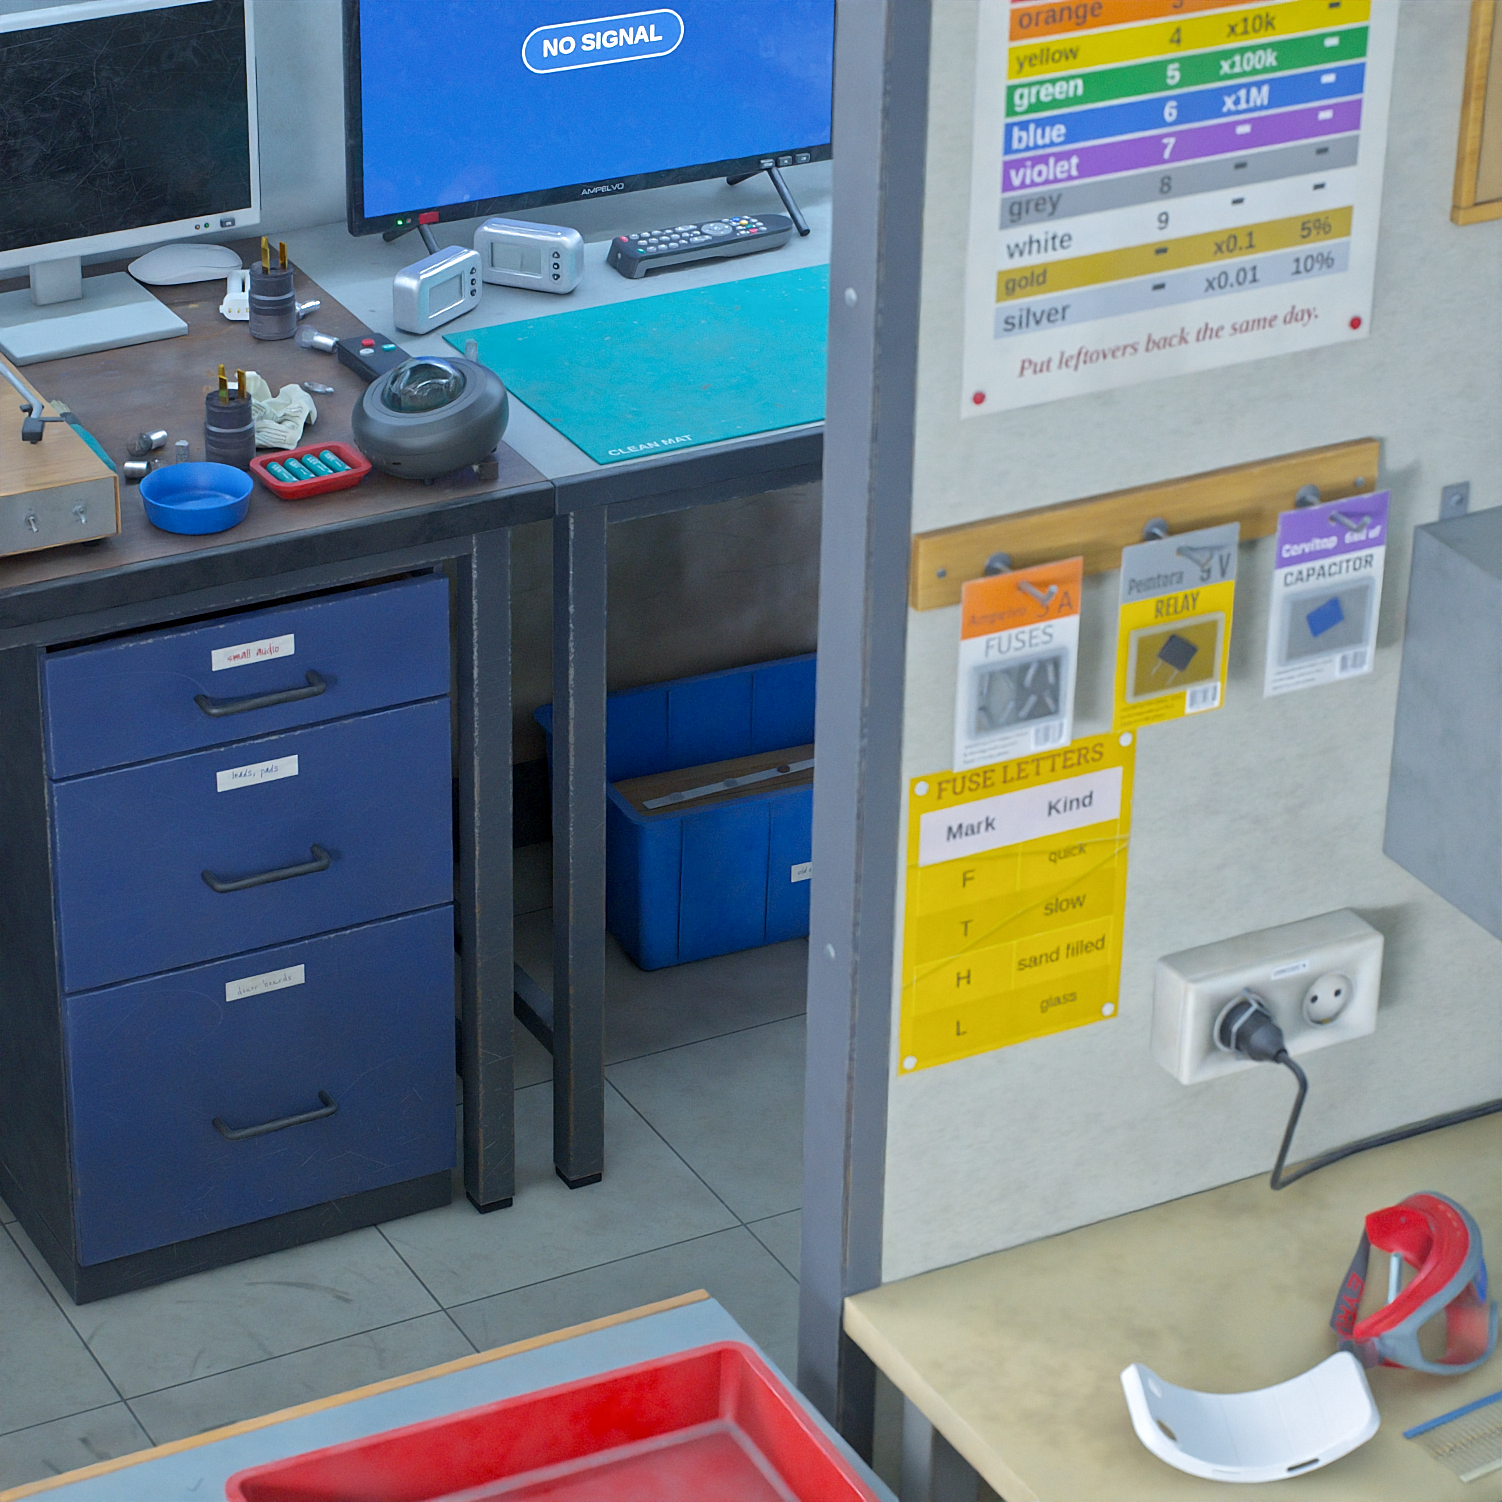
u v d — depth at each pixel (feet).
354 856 13.889
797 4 15.171
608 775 16.693
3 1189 14.691
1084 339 8.925
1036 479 9.028
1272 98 8.890
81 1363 13.930
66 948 13.527
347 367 14.240
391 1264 14.439
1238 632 9.467
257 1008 13.961
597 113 14.996
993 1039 9.629
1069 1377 9.488
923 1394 9.487
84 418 13.847
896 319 8.679
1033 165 8.681
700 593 16.791
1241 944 9.811
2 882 13.935
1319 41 8.885
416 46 14.574
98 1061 13.760
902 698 9.094
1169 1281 9.810
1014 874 9.453
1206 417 9.171
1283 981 9.769
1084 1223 10.009
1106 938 9.660
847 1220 9.646
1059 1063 9.759
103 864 13.460
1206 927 9.795
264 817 13.666
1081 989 9.689
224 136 14.441
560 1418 9.322
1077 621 9.057
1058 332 8.886
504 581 13.654
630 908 16.057
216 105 14.380
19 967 13.966
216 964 13.816
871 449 8.785
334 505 13.313
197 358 14.283
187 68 14.272
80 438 13.132
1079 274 8.849
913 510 8.913
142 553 12.996
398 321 14.455
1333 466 9.340
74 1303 14.215
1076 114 8.678
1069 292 8.856
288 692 13.382
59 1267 14.283
